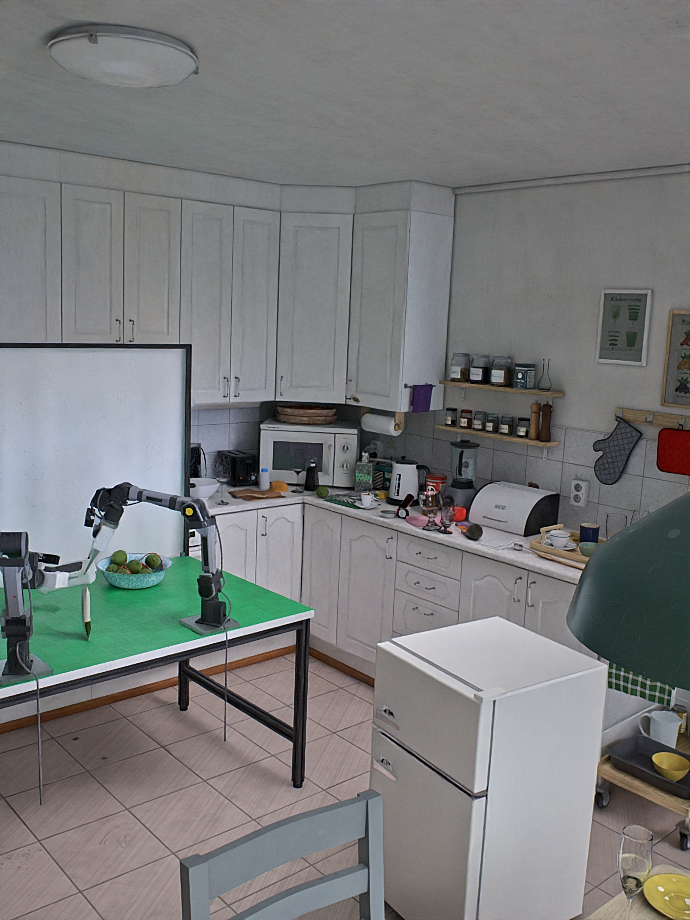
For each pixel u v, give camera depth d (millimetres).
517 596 3517
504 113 2745
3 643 2806
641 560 812
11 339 3675
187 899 1387
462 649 2618
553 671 2477
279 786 3378
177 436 3826
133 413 3662
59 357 3402
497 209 4183
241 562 4327
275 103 2744
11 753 3529
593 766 2580
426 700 2460
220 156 3733
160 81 2228
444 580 3819
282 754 3626
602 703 2553
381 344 4383
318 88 2539
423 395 4356
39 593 3309
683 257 3492
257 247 4428
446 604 3820
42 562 2837
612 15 1826
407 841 2575
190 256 4182
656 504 3660
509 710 2330
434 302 4384
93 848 2931
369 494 4296
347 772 3504
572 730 2495
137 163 3942
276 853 1506
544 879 2539
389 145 3344
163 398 3737
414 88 2494
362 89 2530
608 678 3090
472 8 1827
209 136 3309
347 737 3798
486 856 2376
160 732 3768
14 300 3658
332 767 3538
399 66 2280
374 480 4687
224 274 4324
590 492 3902
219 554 4234
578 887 2640
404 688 2546
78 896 2683
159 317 4122
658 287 3585
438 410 4568
